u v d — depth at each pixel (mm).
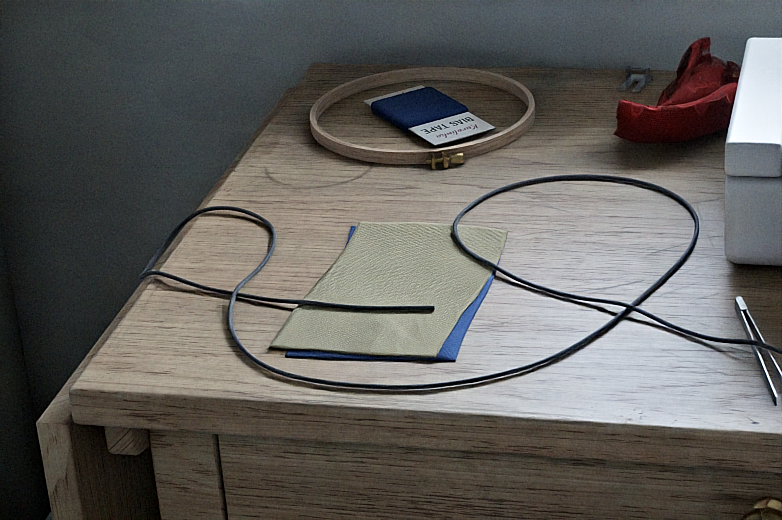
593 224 1237
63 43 1622
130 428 1113
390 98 1429
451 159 1331
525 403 1045
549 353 1092
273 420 1068
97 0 1596
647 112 1314
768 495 1050
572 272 1179
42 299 1744
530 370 1076
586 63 1521
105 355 1125
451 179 1315
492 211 1265
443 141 1360
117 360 1119
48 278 1732
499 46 1532
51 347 1766
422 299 1157
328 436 1064
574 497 1080
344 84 1462
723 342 1082
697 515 1067
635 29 1499
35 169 1684
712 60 1495
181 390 1083
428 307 1142
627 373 1066
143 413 1087
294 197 1306
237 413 1072
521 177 1310
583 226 1235
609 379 1061
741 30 1479
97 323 1742
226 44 1587
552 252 1205
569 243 1215
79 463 1124
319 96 1468
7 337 1740
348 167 1345
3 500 1747
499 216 1257
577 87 1449
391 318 1139
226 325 1148
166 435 1134
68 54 1626
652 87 1439
